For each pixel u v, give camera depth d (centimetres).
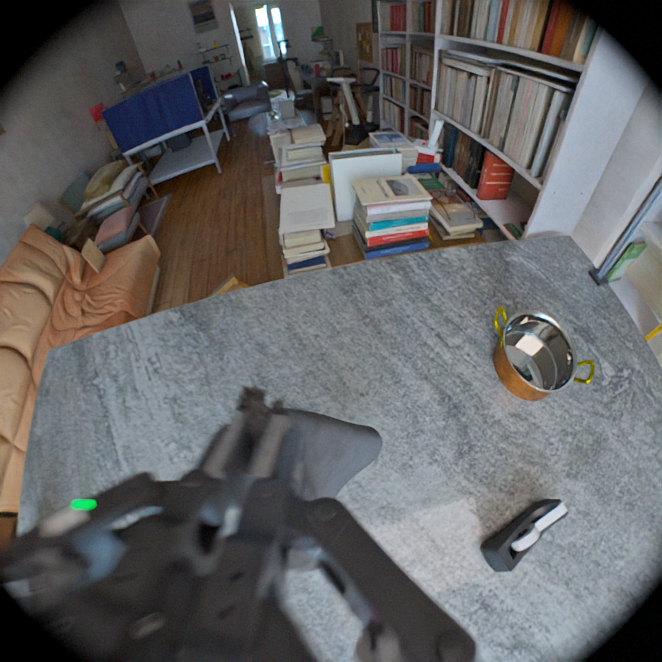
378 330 63.2
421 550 39.5
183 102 211.1
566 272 67.8
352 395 56.1
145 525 5.5
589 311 60.1
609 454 41.0
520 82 54.2
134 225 215.3
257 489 7.5
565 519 36.8
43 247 140.1
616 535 31.9
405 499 44.8
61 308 146.7
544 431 47.0
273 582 5.5
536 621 27.7
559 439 45.5
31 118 137.4
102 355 67.0
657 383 46.0
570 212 73.7
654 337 63.4
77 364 66.3
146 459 51.4
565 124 47.1
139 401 58.8
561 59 37.9
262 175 282.5
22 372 106.2
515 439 47.4
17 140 127.9
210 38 339.8
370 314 65.5
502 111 67.9
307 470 16.6
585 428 45.3
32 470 48.8
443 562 37.7
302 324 65.7
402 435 51.1
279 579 5.9
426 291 67.6
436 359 58.3
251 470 8.6
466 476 45.4
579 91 38.3
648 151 41.9
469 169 103.6
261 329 66.1
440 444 49.3
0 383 91.1
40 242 137.7
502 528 39.0
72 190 200.0
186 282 204.8
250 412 11.1
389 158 87.2
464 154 103.2
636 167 47.6
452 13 60.8
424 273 70.6
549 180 62.0
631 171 49.8
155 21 277.9
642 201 53.5
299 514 7.4
